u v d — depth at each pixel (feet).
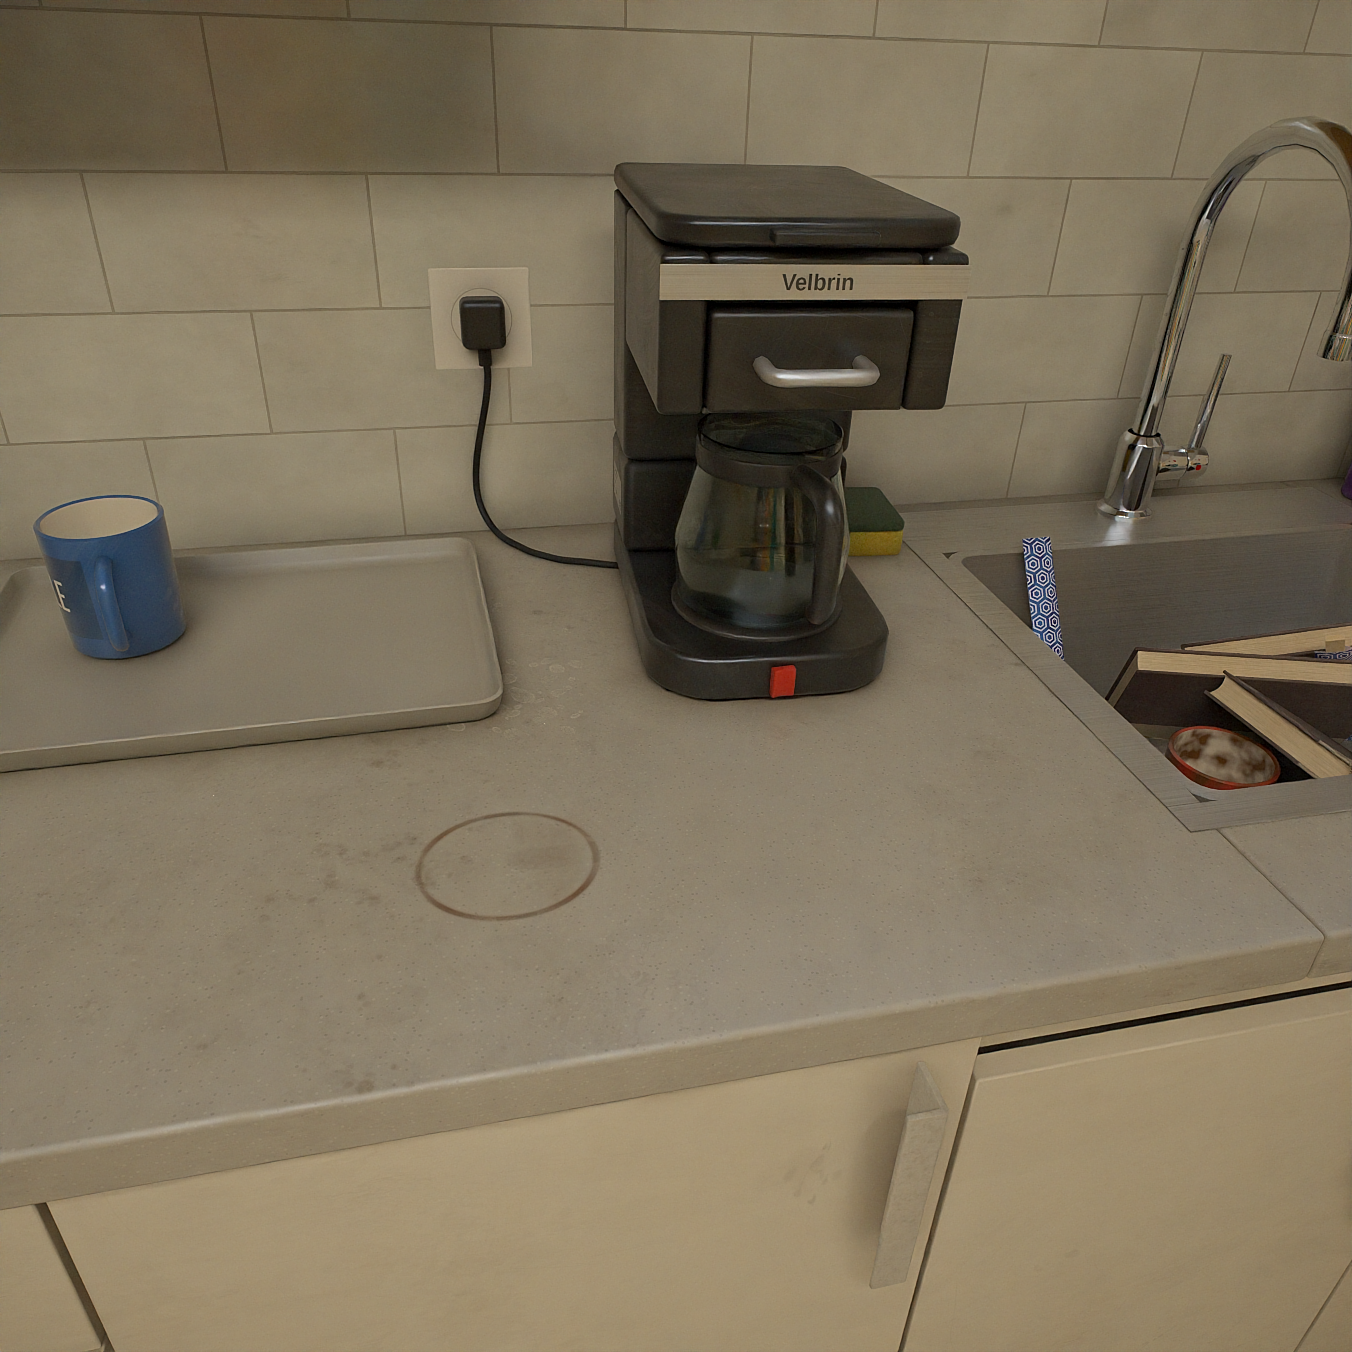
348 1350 1.997
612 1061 1.595
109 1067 1.544
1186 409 3.556
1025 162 3.014
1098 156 3.052
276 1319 1.897
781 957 1.769
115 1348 1.836
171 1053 1.568
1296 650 2.991
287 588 2.832
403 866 1.930
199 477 2.946
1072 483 3.605
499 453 3.103
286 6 2.449
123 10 2.386
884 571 3.059
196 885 1.872
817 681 2.423
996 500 3.560
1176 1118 2.245
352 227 2.713
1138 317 3.342
